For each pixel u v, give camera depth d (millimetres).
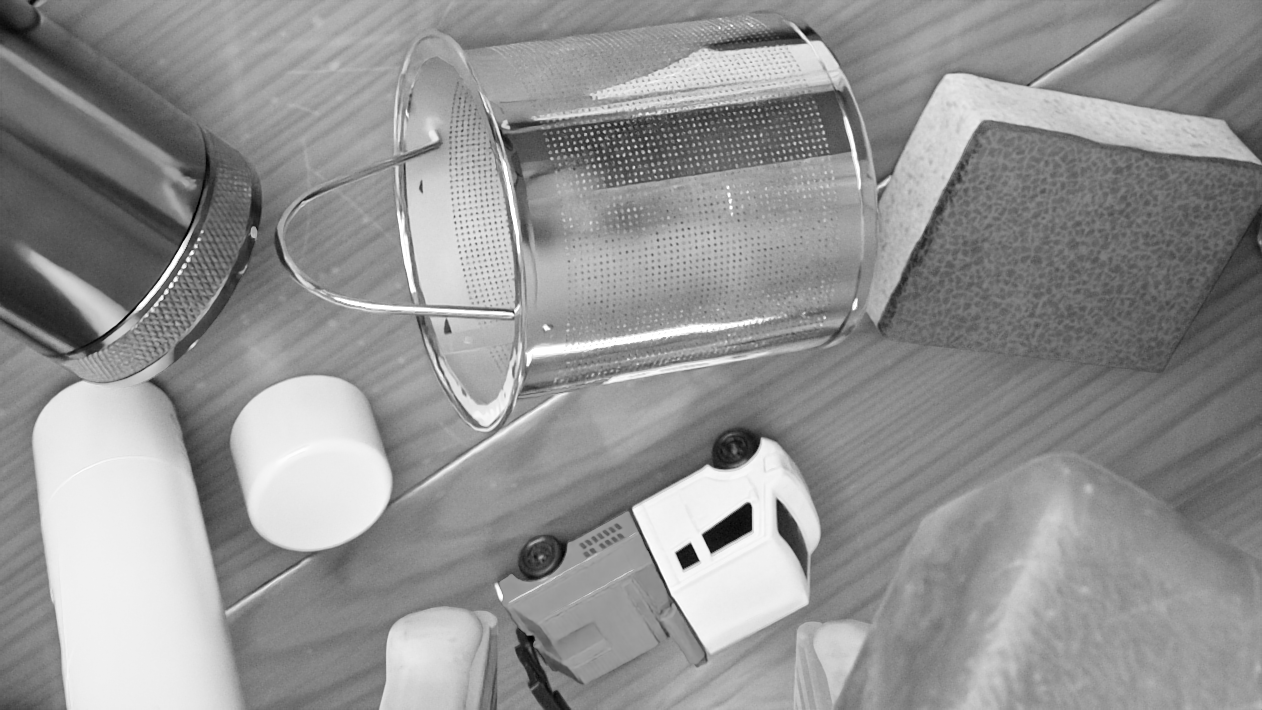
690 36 427
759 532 501
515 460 513
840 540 558
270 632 521
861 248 415
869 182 413
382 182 461
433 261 456
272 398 478
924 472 553
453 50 412
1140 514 120
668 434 522
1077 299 501
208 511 496
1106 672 116
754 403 525
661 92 410
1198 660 117
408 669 262
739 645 569
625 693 566
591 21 454
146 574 417
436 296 453
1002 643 116
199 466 488
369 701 542
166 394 475
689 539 507
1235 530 837
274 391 480
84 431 451
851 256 415
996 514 123
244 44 435
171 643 403
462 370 440
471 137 457
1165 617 118
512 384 401
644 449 523
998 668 116
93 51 402
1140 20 495
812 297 416
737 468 515
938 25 480
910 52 481
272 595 515
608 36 427
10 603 494
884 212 498
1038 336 504
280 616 519
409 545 518
